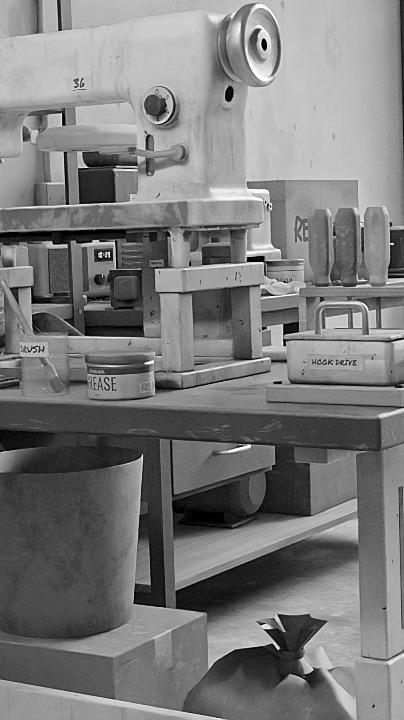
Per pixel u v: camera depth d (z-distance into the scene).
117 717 2.086
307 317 1.928
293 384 1.694
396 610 1.862
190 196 1.884
